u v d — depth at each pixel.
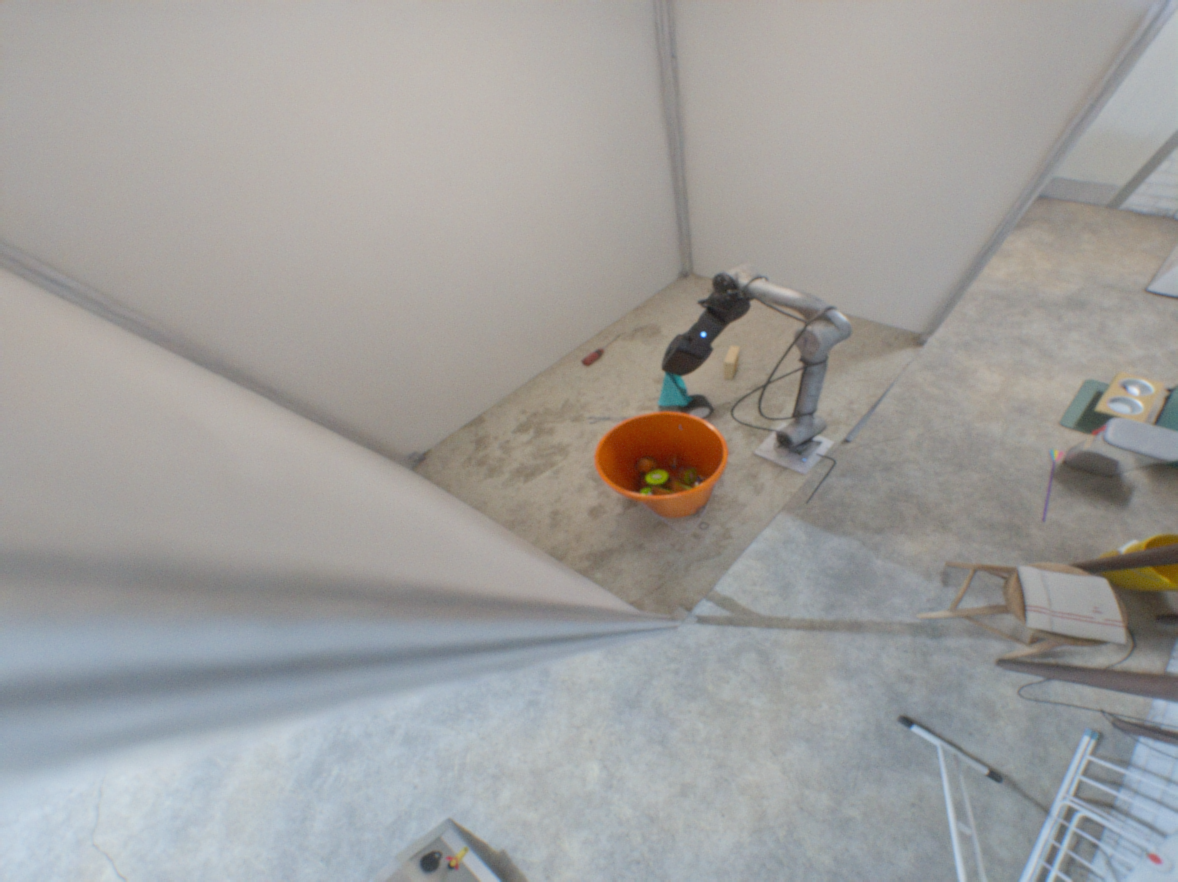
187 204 0.587
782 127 0.993
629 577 0.933
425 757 1.410
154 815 1.377
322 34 0.583
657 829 1.260
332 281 0.770
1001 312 2.428
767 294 0.700
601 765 1.360
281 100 0.592
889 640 1.502
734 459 1.089
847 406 1.160
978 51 0.732
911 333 1.304
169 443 0.221
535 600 0.222
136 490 0.150
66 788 1.440
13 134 0.465
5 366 0.196
